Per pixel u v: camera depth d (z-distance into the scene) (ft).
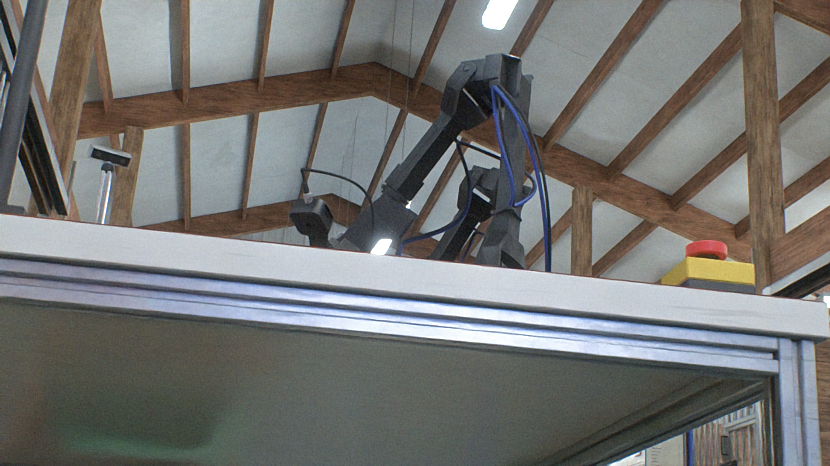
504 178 4.809
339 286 2.973
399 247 5.041
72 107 17.547
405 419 4.751
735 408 3.595
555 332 3.086
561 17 25.603
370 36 29.065
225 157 34.349
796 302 3.167
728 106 26.224
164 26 25.915
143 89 28.656
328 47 29.053
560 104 28.938
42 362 4.104
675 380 3.757
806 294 17.711
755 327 3.121
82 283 2.925
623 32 24.962
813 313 3.164
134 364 4.039
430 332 3.002
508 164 4.712
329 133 34.637
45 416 5.248
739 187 29.238
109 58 26.685
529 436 4.961
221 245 2.958
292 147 34.958
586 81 27.319
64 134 17.377
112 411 5.006
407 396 4.286
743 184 29.032
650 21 24.509
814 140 26.133
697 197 30.518
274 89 29.651
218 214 38.879
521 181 4.892
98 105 28.542
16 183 32.226
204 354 3.818
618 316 3.072
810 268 17.066
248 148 34.133
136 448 6.070
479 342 3.015
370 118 33.701
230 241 2.965
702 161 28.793
